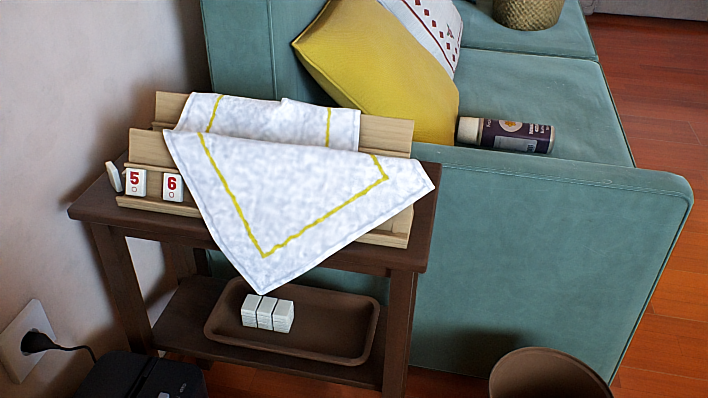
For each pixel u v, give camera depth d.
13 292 0.801
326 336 1.047
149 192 0.837
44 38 0.794
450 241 1.068
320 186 0.781
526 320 1.144
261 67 1.042
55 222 0.868
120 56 0.975
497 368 1.059
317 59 1.093
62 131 0.856
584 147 1.346
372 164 0.771
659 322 1.487
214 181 0.801
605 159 1.301
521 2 1.887
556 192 0.964
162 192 0.833
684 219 0.952
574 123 1.457
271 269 0.785
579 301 1.088
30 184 0.805
